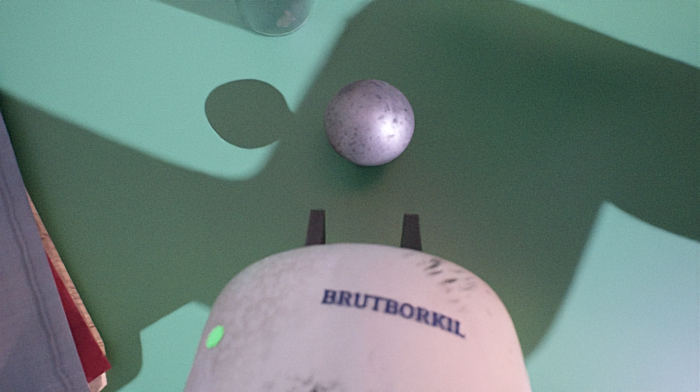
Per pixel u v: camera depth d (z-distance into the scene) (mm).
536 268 197
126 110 207
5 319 180
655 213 203
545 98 213
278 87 211
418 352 87
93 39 214
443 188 203
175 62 212
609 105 213
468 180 204
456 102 211
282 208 200
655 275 197
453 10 221
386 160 166
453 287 103
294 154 205
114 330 188
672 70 217
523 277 196
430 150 206
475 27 219
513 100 212
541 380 188
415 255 109
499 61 216
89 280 192
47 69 210
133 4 218
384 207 201
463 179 204
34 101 207
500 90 213
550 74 215
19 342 178
